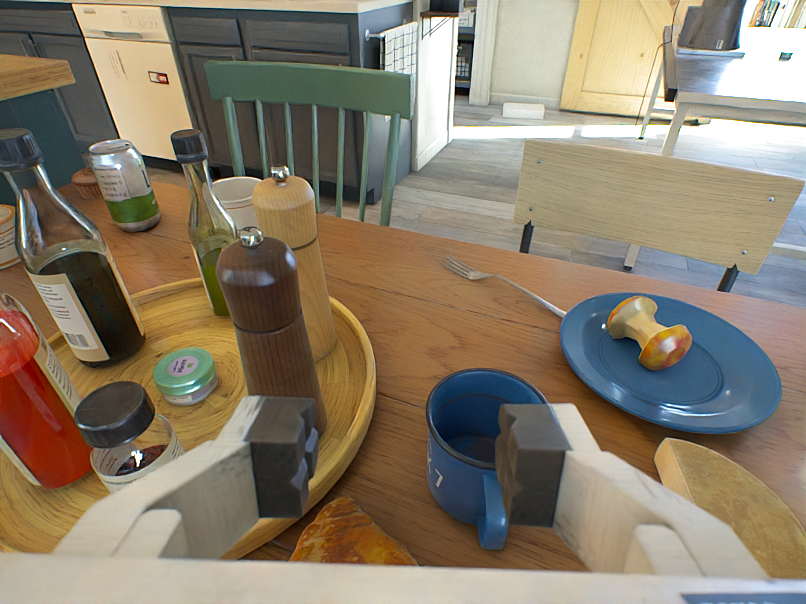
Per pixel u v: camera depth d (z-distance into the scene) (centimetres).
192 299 51.9
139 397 26.5
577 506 8.0
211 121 248.5
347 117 215.2
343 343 45.9
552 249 209.8
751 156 301.9
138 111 261.7
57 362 32.0
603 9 341.2
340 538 28.9
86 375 42.7
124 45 240.1
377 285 58.6
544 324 52.3
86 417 25.4
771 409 39.7
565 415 9.1
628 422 41.3
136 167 65.8
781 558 29.4
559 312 53.2
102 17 233.7
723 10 199.0
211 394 40.7
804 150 310.1
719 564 5.9
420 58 251.1
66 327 40.1
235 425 8.7
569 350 46.0
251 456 8.4
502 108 398.3
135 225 69.0
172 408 39.5
